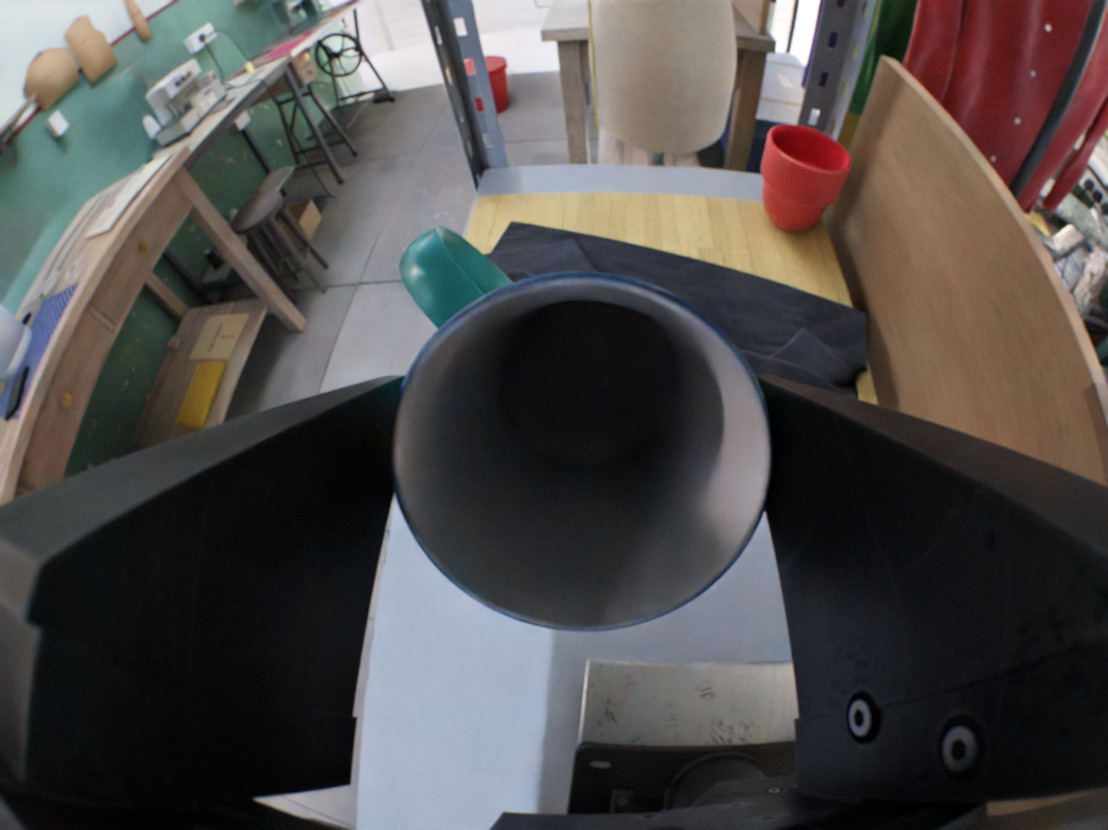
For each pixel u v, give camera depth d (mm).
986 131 398
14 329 564
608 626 100
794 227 401
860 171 387
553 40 815
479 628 300
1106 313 1012
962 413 258
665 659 278
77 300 625
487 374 152
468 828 235
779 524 83
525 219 462
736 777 183
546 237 445
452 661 292
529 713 272
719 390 99
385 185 1933
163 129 1068
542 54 2462
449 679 286
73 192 865
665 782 219
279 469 55
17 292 726
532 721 269
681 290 399
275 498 53
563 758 255
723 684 250
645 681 258
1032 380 180
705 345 86
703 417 127
